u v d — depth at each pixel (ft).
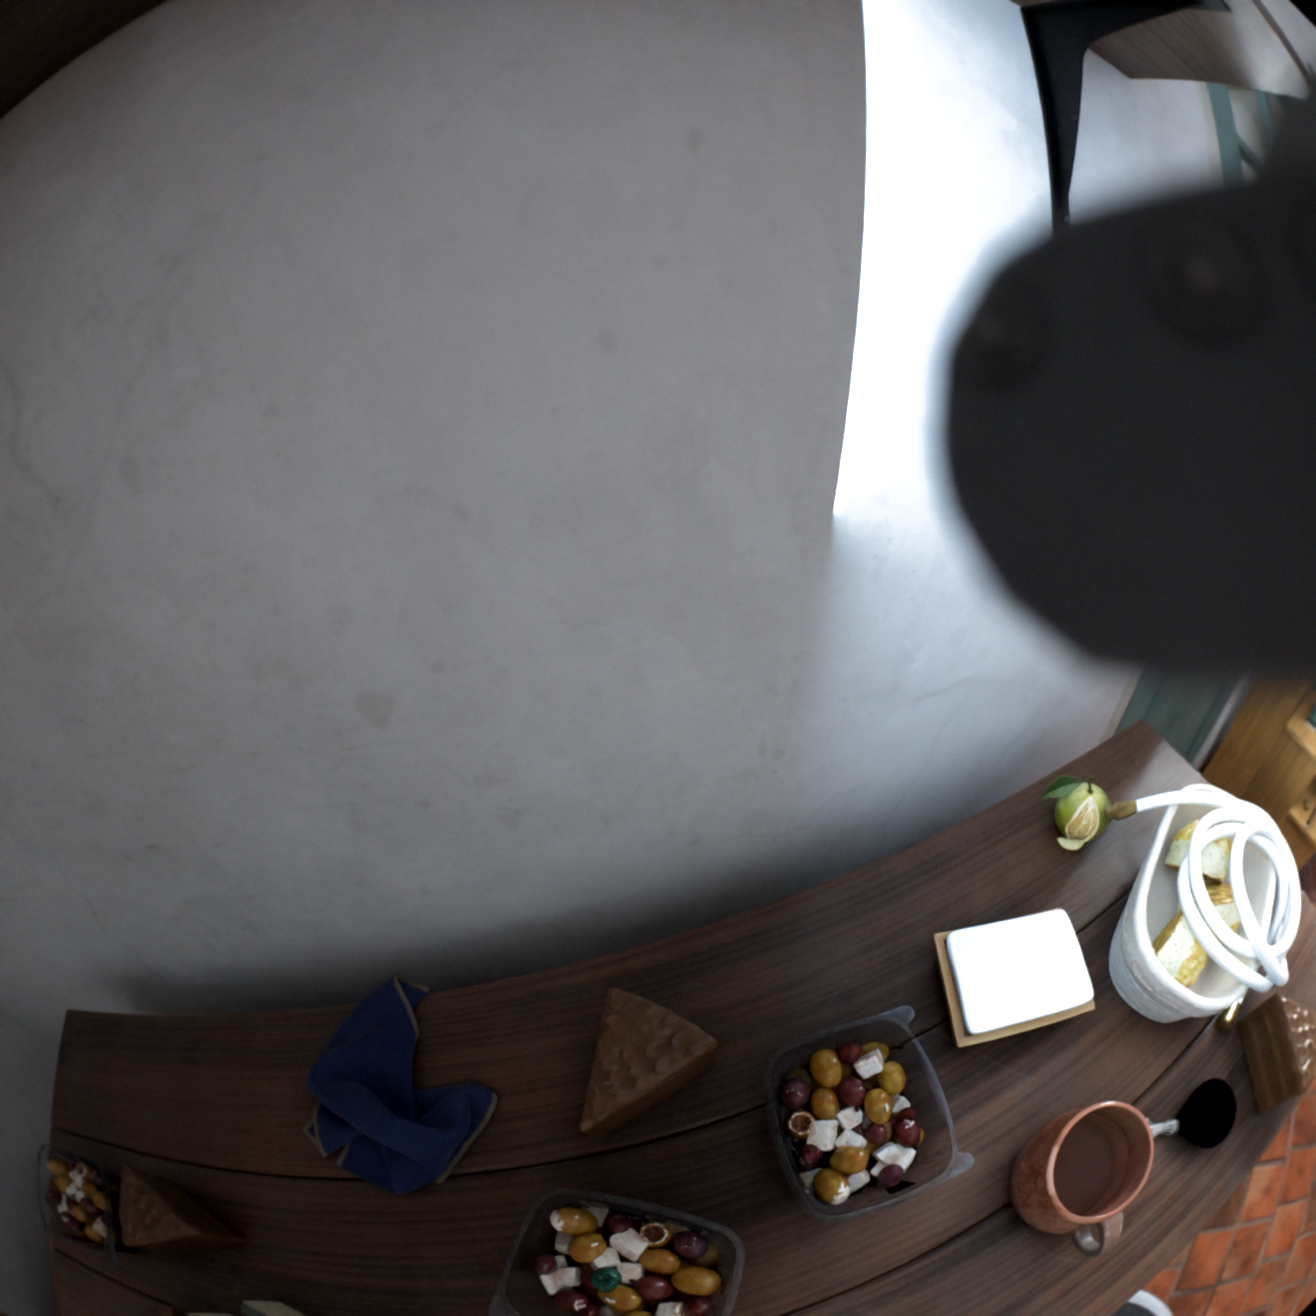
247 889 1.326
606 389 0.911
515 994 1.350
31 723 0.840
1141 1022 0.914
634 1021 1.077
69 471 0.643
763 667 1.364
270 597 0.931
